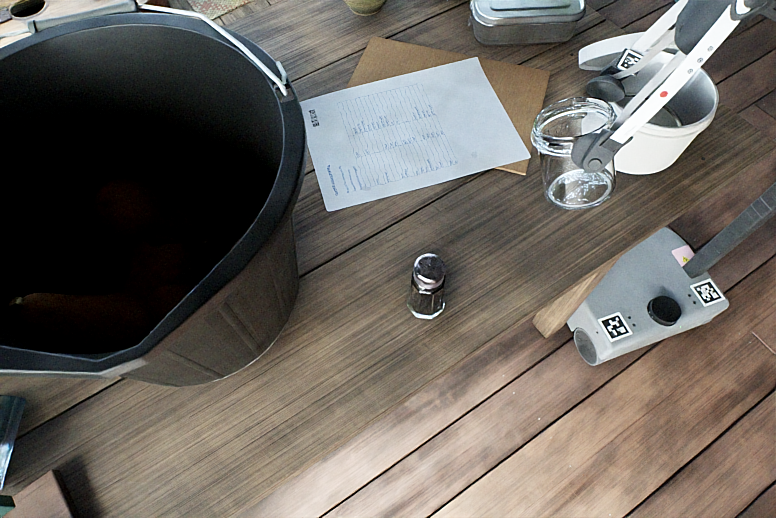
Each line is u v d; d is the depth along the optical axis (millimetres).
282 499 1169
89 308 452
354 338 577
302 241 642
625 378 1283
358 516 1148
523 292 600
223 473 512
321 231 648
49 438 533
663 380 1278
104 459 521
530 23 754
